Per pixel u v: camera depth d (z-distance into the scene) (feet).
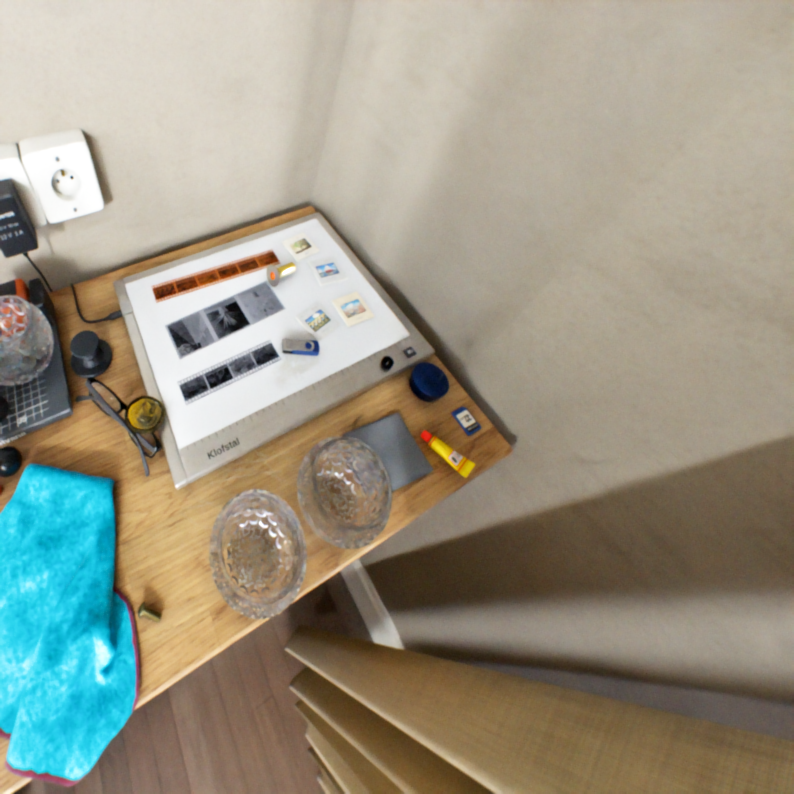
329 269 1.818
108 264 1.963
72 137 1.392
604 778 0.580
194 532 1.218
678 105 0.832
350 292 1.747
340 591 3.596
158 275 1.781
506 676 0.899
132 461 1.342
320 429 1.425
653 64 0.849
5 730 0.946
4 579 1.071
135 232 1.899
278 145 1.925
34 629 1.027
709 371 0.908
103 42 1.284
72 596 1.033
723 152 0.793
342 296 1.732
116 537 1.205
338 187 2.037
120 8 1.240
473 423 1.443
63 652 0.973
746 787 0.453
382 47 1.513
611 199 0.986
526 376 1.348
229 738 3.021
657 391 1.012
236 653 3.320
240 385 1.460
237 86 1.608
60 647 0.978
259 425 1.371
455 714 0.946
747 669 1.005
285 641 3.374
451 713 0.960
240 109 1.689
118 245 1.907
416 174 1.538
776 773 0.443
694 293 0.894
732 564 0.972
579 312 1.131
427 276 1.639
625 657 1.308
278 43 1.559
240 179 1.967
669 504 1.061
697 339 0.912
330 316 1.654
